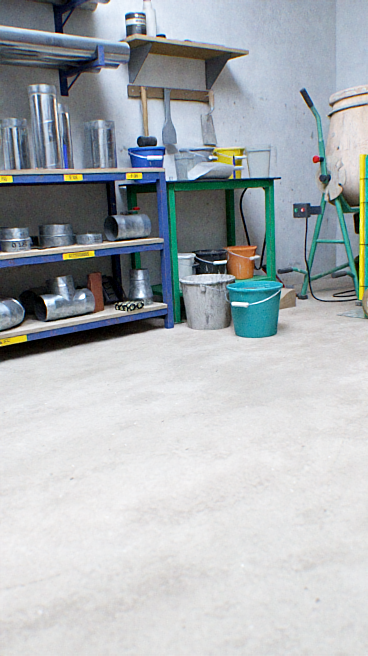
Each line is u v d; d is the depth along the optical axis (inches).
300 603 40.81
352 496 54.58
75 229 133.05
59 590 43.44
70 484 59.62
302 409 76.82
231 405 79.56
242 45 155.60
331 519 50.96
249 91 159.02
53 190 128.72
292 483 57.56
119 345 115.18
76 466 63.60
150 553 47.40
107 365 101.72
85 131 126.09
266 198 145.62
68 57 113.37
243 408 78.23
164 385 89.40
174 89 143.57
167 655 36.77
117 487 58.51
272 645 37.16
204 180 130.44
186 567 45.38
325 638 37.52
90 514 53.74
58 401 84.61
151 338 119.59
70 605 41.77
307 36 169.64
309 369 93.74
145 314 123.24
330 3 173.67
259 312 113.98
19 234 106.44
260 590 42.34
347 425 70.93
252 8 156.09
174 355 105.96
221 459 63.53
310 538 48.34
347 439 66.98
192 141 149.65
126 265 142.36
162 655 36.79
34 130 106.92
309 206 146.30
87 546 48.79
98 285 120.83
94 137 125.06
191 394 84.75
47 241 114.86
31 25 121.38
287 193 172.64
